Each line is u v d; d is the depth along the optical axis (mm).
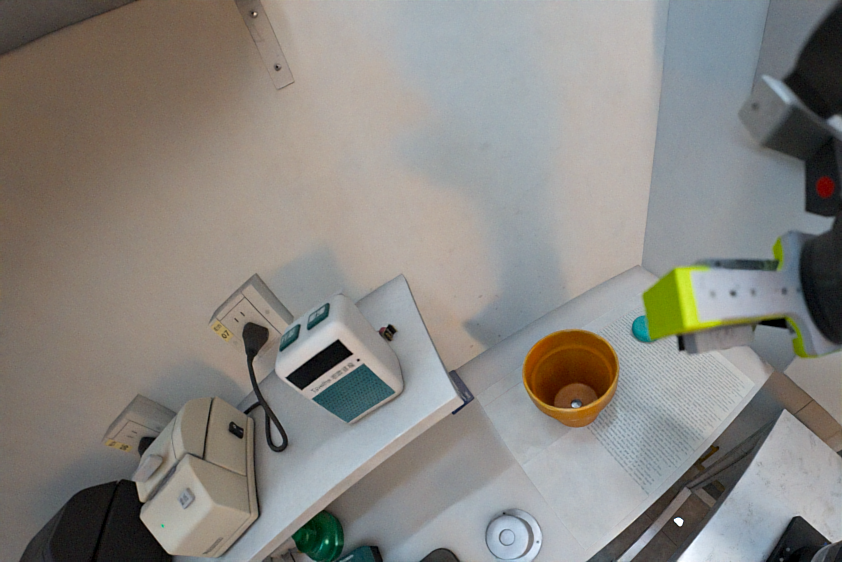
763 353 583
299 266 210
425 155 249
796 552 323
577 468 444
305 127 121
